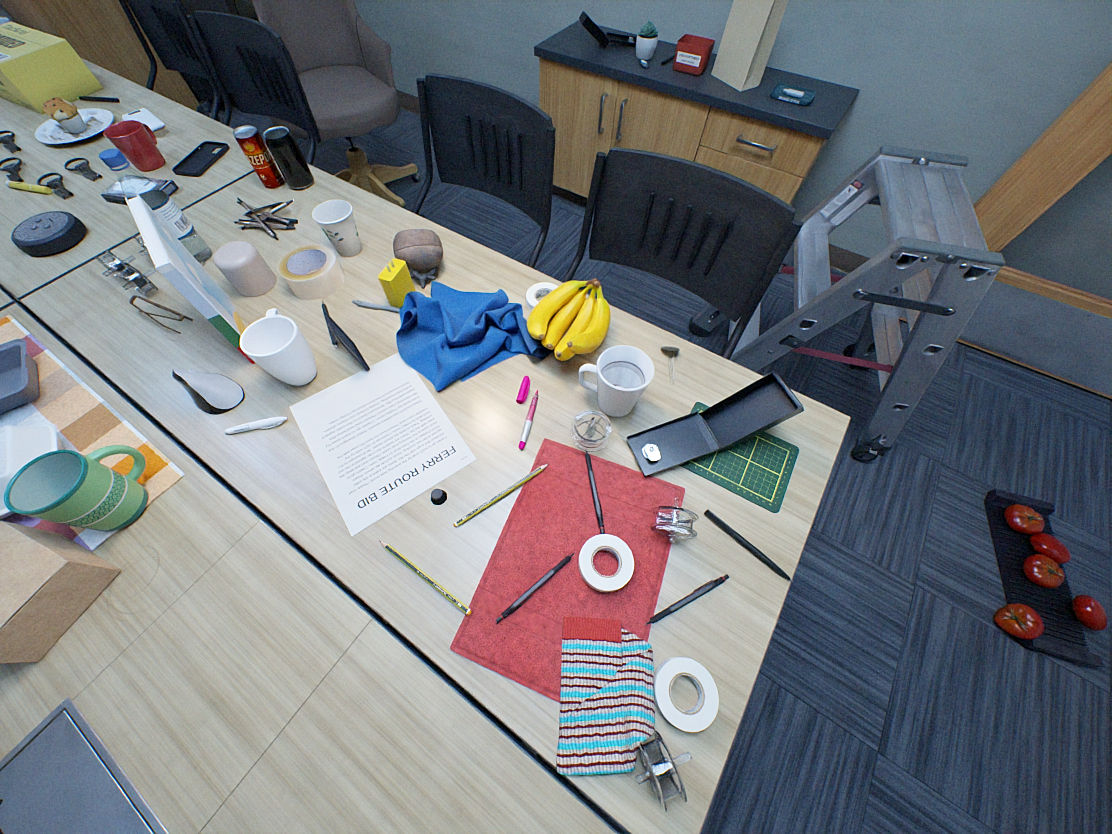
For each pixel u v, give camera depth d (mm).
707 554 583
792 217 770
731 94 1465
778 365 1675
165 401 716
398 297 800
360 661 519
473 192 2283
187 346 778
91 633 536
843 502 1386
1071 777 1028
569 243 2062
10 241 934
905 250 874
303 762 469
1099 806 1001
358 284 860
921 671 1142
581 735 472
